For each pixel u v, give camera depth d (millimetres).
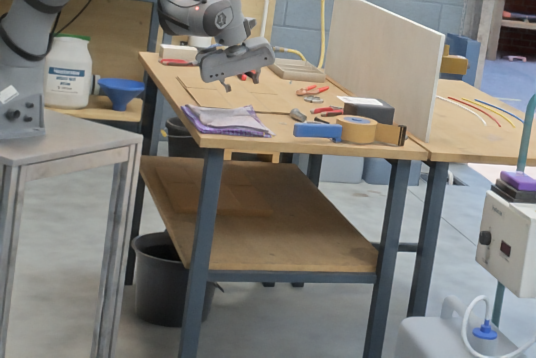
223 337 3575
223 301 3876
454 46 6391
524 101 9184
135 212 3855
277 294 4021
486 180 6245
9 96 2380
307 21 6176
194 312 2843
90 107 5424
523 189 2659
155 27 5739
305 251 3089
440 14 6473
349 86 3725
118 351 3355
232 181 3599
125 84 5555
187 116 2936
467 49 6235
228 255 2958
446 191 5863
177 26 2874
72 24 5693
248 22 3008
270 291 4040
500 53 12165
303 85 3688
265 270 2942
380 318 3043
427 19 6443
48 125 2524
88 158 2415
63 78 5267
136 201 3851
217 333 3599
